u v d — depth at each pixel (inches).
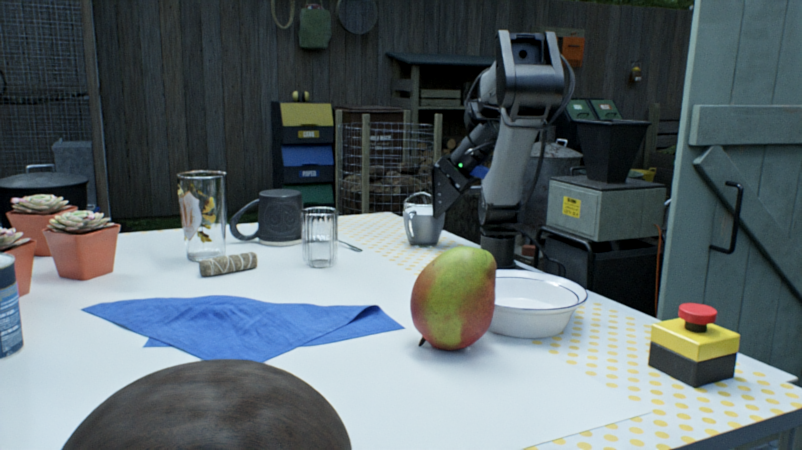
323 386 28.13
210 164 197.62
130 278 42.47
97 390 27.43
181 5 185.00
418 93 201.59
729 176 60.26
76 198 108.48
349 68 208.72
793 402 27.82
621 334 34.84
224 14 190.10
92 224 41.25
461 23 221.21
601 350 32.68
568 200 107.22
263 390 22.05
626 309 39.07
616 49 249.79
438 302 30.19
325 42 199.99
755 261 64.94
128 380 28.36
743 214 61.89
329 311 36.23
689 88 57.57
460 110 228.24
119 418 20.54
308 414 21.87
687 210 60.54
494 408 26.56
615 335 34.68
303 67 202.69
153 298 36.82
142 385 22.33
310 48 198.75
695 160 59.17
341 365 30.22
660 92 263.24
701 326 29.53
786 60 60.54
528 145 40.06
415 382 28.68
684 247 61.41
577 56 240.50
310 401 22.65
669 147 262.90
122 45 181.17
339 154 147.26
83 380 28.29
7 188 102.71
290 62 200.74
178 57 187.58
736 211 59.25
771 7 58.59
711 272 63.28
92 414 21.70
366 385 28.30
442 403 26.87
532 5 230.83
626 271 104.57
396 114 194.02
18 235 38.11
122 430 20.00
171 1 183.75
